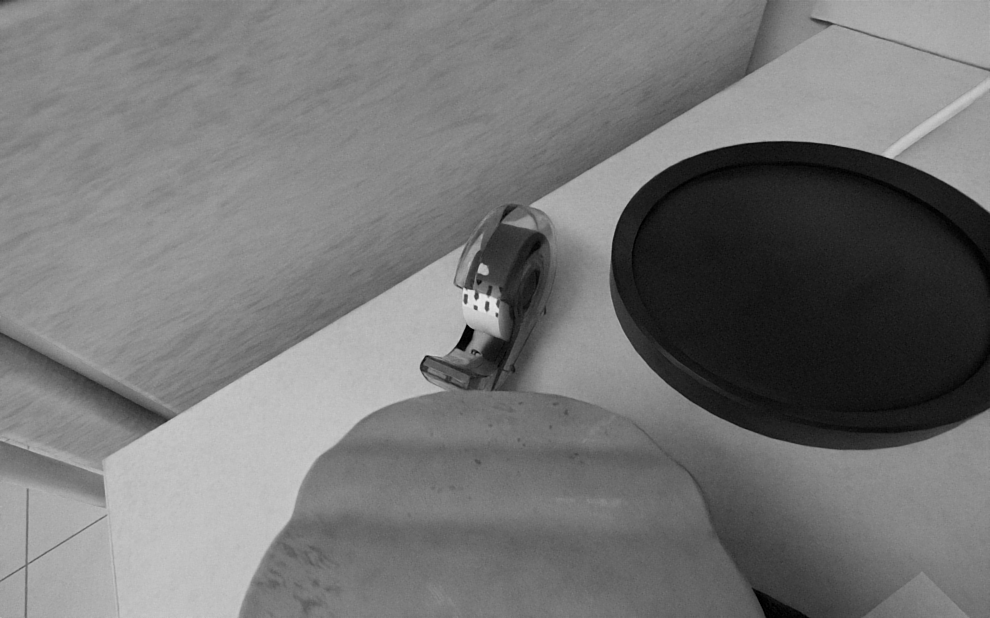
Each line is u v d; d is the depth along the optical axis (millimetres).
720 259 243
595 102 334
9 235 198
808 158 270
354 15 215
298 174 249
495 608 79
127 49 180
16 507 1282
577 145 353
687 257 247
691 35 343
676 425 214
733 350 213
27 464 319
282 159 240
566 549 89
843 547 177
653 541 92
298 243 277
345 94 236
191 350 285
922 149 282
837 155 264
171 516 232
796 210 252
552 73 297
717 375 210
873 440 184
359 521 95
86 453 292
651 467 109
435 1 230
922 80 316
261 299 288
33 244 205
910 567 170
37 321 226
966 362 193
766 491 193
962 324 202
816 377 200
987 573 166
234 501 230
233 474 239
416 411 127
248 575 209
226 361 305
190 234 239
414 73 248
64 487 343
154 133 202
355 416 246
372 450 113
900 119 299
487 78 274
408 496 100
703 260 244
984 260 218
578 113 332
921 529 176
